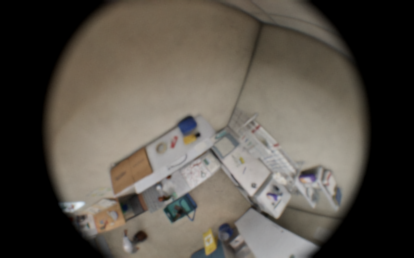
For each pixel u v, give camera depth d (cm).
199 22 22.7
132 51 18.9
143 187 69.8
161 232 109.9
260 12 17.7
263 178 116.2
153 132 60.7
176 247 89.8
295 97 48.4
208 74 52.9
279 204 78.4
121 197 99.2
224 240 98.7
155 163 56.0
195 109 74.3
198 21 22.2
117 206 78.2
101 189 50.2
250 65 68.1
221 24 27.1
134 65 23.5
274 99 67.8
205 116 94.5
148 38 18.9
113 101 26.5
